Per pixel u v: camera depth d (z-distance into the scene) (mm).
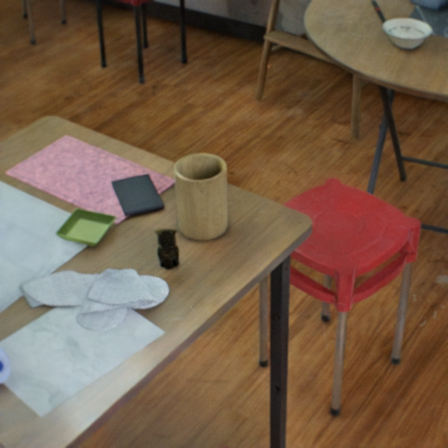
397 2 2501
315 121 3423
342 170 3147
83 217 1624
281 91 3618
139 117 3441
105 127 3379
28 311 1429
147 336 1388
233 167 3155
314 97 3580
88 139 1866
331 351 2424
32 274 1504
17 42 4038
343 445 2158
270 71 3764
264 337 2304
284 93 3605
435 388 2313
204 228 1568
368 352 2422
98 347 1366
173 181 1732
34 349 1358
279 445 1989
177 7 4140
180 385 2315
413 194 3034
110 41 4019
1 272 1507
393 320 2526
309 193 2198
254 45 3976
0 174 1758
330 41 2270
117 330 1398
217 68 3785
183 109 3492
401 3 2496
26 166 1775
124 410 2239
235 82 3680
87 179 1736
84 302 1430
